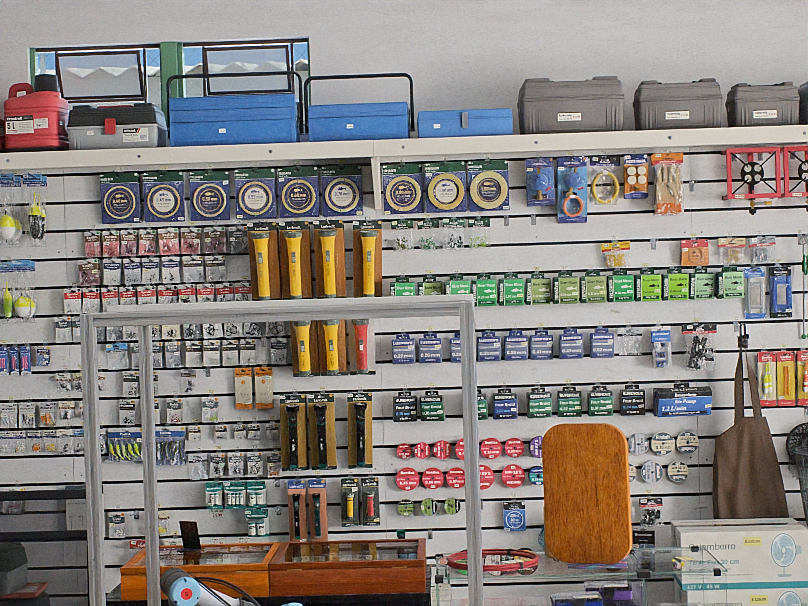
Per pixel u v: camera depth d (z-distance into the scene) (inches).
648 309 229.17
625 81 229.58
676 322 229.07
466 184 229.69
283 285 226.96
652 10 229.31
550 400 226.42
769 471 222.81
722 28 229.05
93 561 133.80
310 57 230.90
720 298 227.45
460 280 226.30
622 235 229.12
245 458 231.24
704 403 224.20
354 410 228.49
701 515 229.37
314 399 226.68
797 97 218.00
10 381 232.11
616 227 229.13
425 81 230.44
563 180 226.59
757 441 222.82
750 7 228.88
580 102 218.71
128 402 231.45
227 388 231.17
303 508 228.66
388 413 230.51
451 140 217.88
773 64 228.90
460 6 230.13
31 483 232.26
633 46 229.47
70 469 232.03
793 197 228.31
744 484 222.99
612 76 219.41
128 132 220.56
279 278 229.67
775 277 226.64
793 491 229.43
